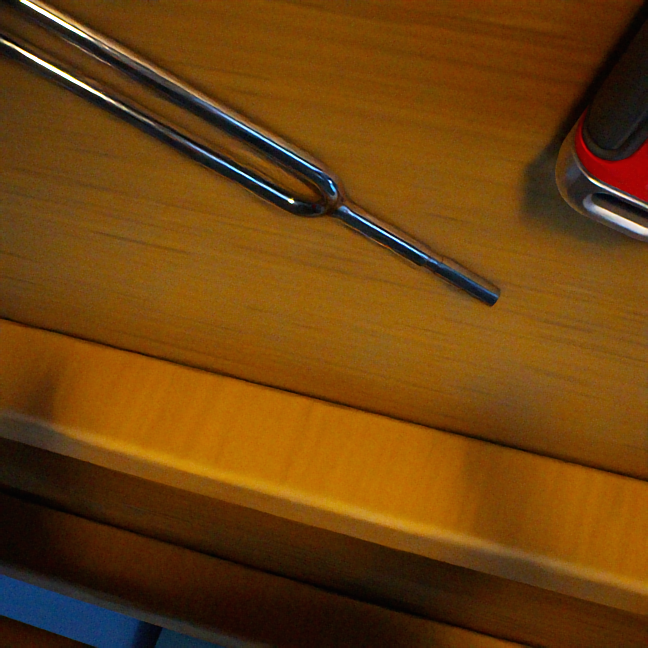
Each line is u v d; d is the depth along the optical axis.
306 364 0.294
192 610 0.435
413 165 0.215
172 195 0.250
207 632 0.432
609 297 0.229
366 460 0.293
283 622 0.429
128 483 0.413
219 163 0.228
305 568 0.427
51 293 0.308
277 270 0.261
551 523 0.279
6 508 0.465
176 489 0.401
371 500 0.287
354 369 0.288
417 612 0.428
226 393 0.307
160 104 0.225
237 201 0.244
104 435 0.304
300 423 0.301
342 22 0.190
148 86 0.213
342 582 0.426
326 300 0.265
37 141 0.249
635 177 0.170
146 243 0.270
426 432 0.296
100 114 0.234
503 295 0.240
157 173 0.245
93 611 0.889
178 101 0.214
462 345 0.262
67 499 0.452
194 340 0.303
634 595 0.272
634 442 0.273
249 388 0.308
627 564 0.272
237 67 0.208
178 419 0.304
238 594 0.437
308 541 0.401
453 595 0.400
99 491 0.431
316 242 0.247
